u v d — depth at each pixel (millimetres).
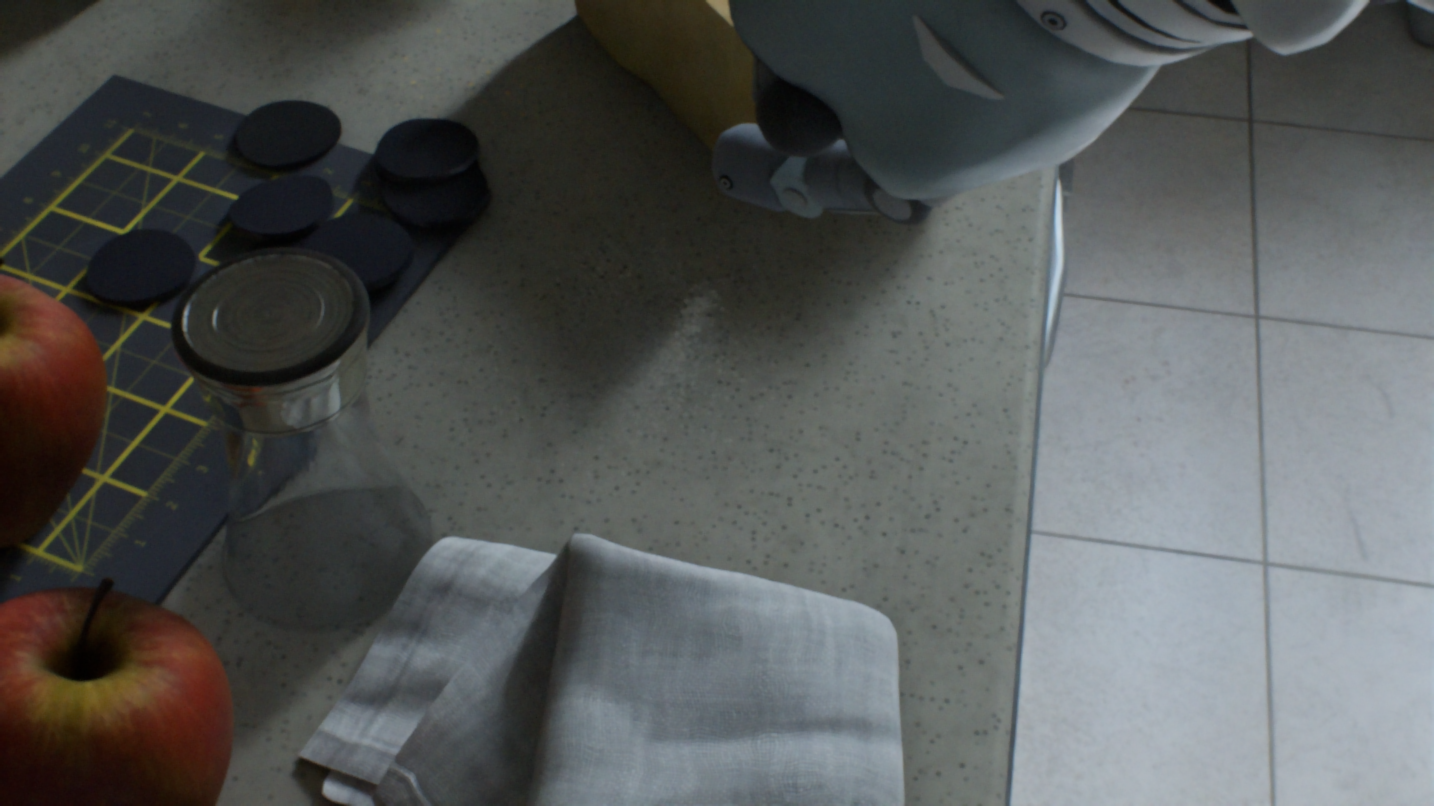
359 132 549
